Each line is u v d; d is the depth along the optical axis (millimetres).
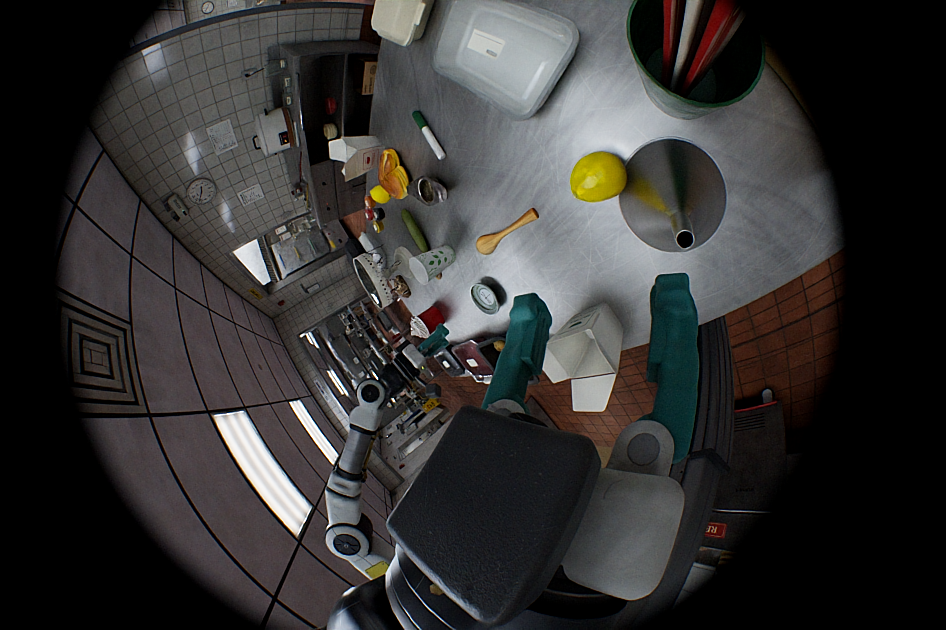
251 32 588
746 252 113
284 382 2736
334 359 9635
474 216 460
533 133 275
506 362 94
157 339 665
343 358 9813
